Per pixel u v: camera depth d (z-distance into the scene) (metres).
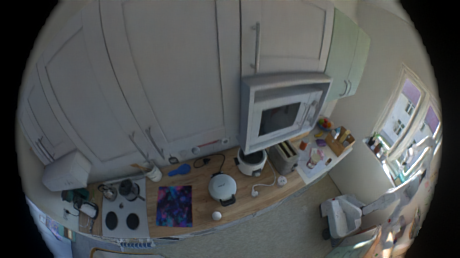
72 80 0.189
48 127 0.174
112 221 0.663
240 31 0.331
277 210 1.548
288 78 0.452
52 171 0.205
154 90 0.368
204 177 1.031
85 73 0.211
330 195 1.554
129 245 0.641
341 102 1.358
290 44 0.404
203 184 0.987
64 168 0.243
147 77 0.331
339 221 0.968
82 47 0.155
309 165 0.998
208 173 1.057
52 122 0.183
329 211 1.165
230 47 0.354
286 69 0.471
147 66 0.309
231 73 0.417
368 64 0.764
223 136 0.610
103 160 0.443
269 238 1.282
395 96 0.558
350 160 1.356
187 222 0.766
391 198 0.378
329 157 1.076
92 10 0.096
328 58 0.524
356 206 0.930
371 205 0.635
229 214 0.815
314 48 0.439
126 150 0.468
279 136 0.701
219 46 0.342
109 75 0.261
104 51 0.208
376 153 0.873
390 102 0.643
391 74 0.498
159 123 0.454
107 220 0.652
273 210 1.556
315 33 0.385
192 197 0.909
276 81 0.427
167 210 0.820
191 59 0.349
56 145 0.241
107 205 0.762
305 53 0.448
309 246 1.087
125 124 0.388
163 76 0.351
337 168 1.623
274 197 0.882
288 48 0.414
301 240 1.180
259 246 1.219
